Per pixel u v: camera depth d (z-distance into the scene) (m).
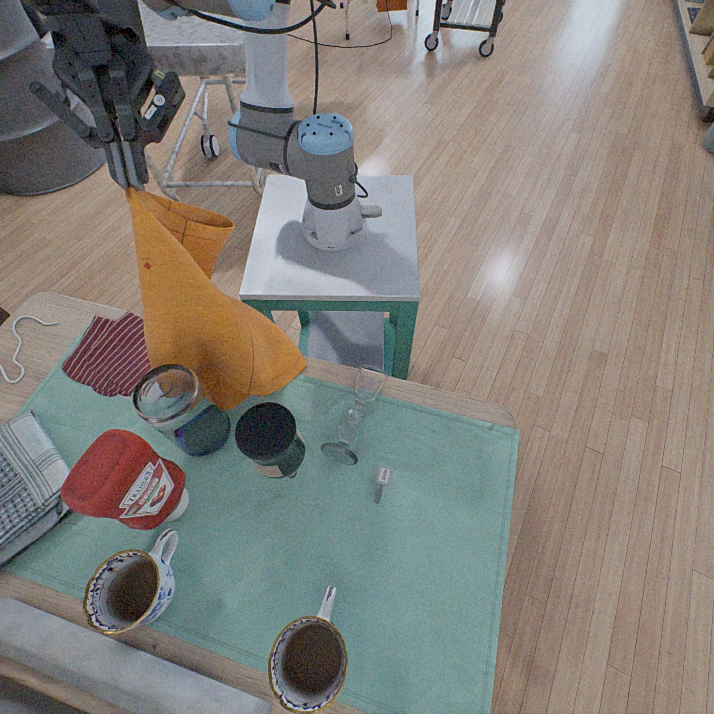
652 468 1.288
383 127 2.318
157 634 0.457
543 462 1.304
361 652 0.445
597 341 1.540
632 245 1.798
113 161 0.366
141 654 0.430
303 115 2.399
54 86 0.358
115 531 0.514
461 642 0.448
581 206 1.938
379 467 0.547
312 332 1.194
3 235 1.906
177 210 0.447
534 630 1.073
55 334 0.676
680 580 1.126
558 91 2.487
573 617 1.086
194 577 0.485
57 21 0.315
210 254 0.510
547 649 1.051
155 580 0.478
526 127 2.292
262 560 0.494
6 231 1.920
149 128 0.366
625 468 1.289
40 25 1.189
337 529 0.510
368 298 0.735
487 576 0.480
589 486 1.263
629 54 2.717
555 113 2.361
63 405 0.607
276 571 0.487
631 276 1.704
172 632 0.457
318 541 0.503
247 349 0.550
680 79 2.535
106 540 0.509
